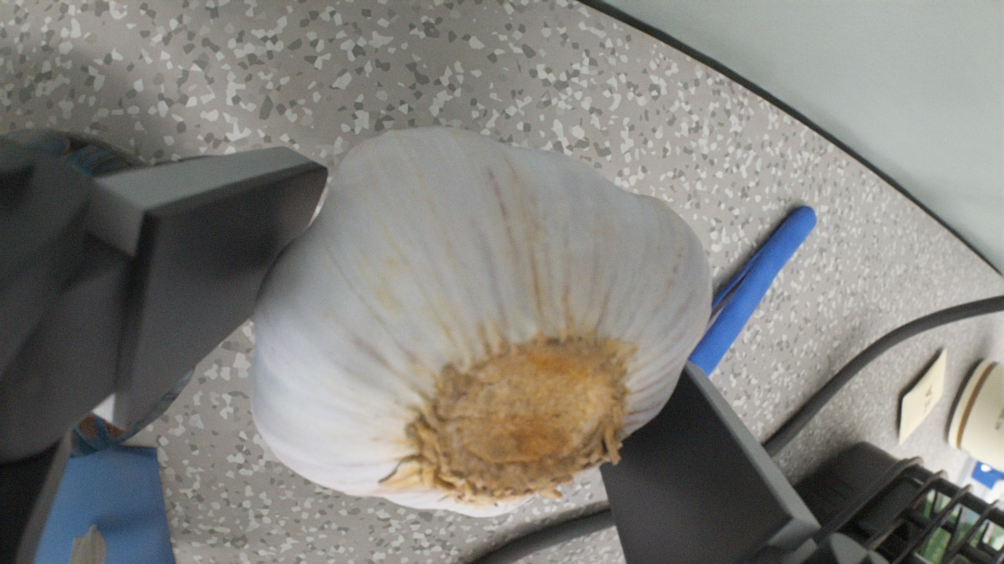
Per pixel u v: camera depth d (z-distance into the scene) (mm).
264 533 117
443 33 101
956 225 214
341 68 96
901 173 177
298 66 94
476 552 139
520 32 105
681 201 130
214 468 109
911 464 163
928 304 195
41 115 78
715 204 134
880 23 86
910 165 163
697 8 115
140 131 86
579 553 153
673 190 128
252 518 115
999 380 217
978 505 132
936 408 232
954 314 133
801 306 158
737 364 153
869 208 159
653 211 53
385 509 126
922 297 191
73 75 79
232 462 110
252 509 114
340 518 122
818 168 145
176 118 88
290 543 120
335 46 95
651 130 122
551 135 114
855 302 169
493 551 141
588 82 113
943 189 171
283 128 96
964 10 66
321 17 92
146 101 85
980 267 213
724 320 131
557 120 113
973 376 234
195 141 91
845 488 170
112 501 100
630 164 122
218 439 107
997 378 219
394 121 103
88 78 80
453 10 100
